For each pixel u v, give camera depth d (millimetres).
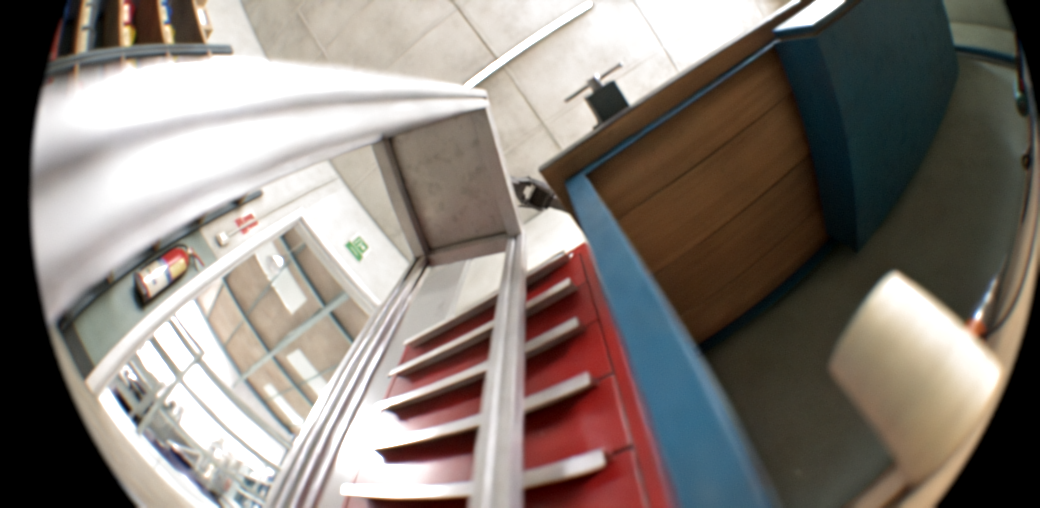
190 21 944
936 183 393
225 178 66
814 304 589
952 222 286
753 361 608
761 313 707
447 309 1418
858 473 170
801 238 667
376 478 397
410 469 396
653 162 600
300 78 109
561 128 2456
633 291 234
